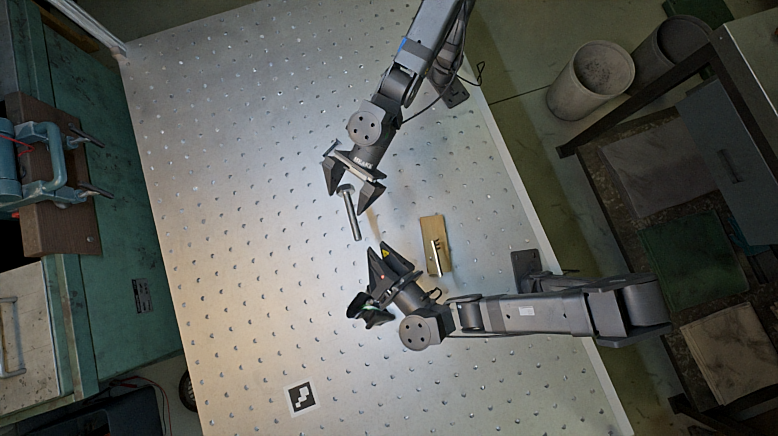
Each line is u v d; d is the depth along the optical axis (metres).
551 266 0.846
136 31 1.875
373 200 0.670
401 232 0.862
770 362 1.381
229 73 0.948
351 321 0.822
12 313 0.701
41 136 0.735
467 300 0.572
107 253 0.895
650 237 1.489
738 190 0.963
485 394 0.790
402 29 0.971
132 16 1.893
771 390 1.386
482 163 0.895
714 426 1.319
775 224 0.900
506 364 0.801
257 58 0.956
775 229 0.904
